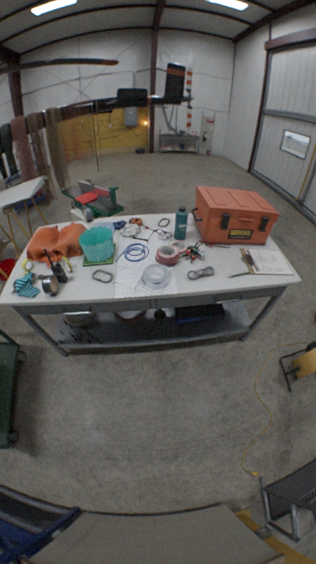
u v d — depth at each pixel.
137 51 3.701
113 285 0.888
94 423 1.118
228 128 6.657
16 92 3.443
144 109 5.921
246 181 5.044
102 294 0.849
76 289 0.861
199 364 1.513
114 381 1.378
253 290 1.018
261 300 1.996
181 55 3.999
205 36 3.141
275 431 1.056
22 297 0.804
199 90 5.389
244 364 1.502
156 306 1.008
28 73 3.123
